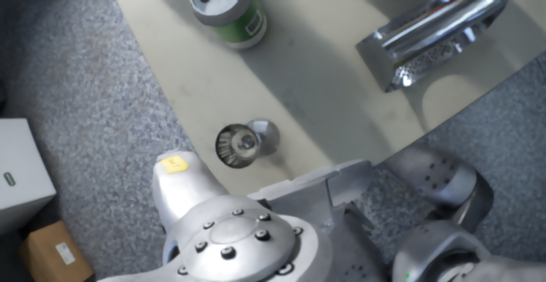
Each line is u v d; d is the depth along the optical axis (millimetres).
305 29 322
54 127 1296
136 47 1158
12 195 1012
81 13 1203
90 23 1196
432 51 293
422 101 305
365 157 324
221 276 62
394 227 1038
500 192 940
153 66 361
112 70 1192
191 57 350
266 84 337
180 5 346
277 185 155
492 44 279
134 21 360
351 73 318
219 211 93
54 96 1279
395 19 298
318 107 329
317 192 143
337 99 324
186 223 95
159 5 351
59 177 1322
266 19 329
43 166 1277
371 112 318
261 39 332
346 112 323
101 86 1211
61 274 1143
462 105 296
